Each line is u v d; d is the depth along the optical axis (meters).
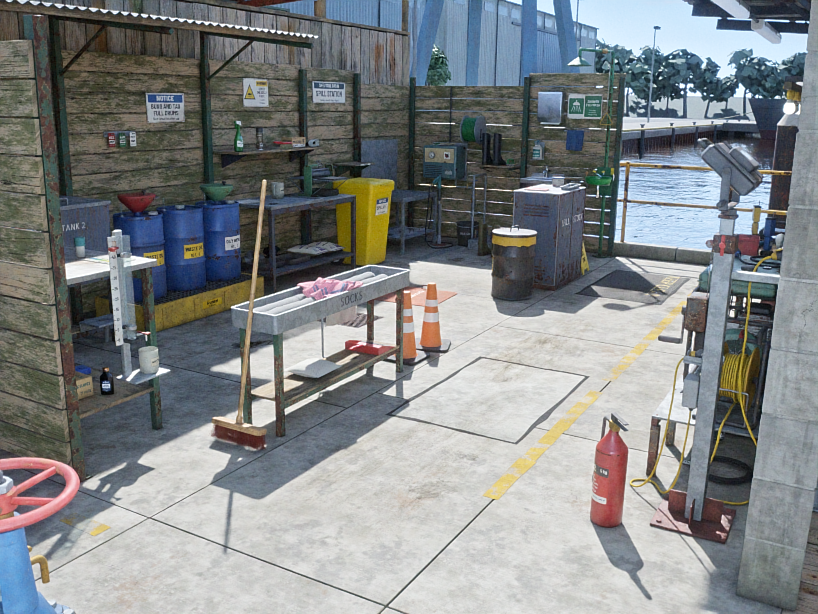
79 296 6.040
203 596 2.747
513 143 9.494
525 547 3.092
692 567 2.962
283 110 7.932
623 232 9.182
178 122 6.752
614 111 8.822
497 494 3.512
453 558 3.011
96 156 6.075
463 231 9.585
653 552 3.063
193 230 6.267
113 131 6.172
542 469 3.763
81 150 5.949
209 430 4.149
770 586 2.717
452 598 2.763
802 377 2.529
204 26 5.342
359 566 2.948
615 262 8.804
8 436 3.678
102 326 5.279
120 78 6.167
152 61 6.418
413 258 8.850
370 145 9.197
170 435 4.077
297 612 2.671
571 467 3.787
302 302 4.264
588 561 2.999
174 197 6.832
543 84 9.161
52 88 5.661
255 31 5.783
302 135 8.186
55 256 3.285
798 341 2.513
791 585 2.679
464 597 2.770
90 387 3.931
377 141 9.315
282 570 2.913
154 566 2.919
